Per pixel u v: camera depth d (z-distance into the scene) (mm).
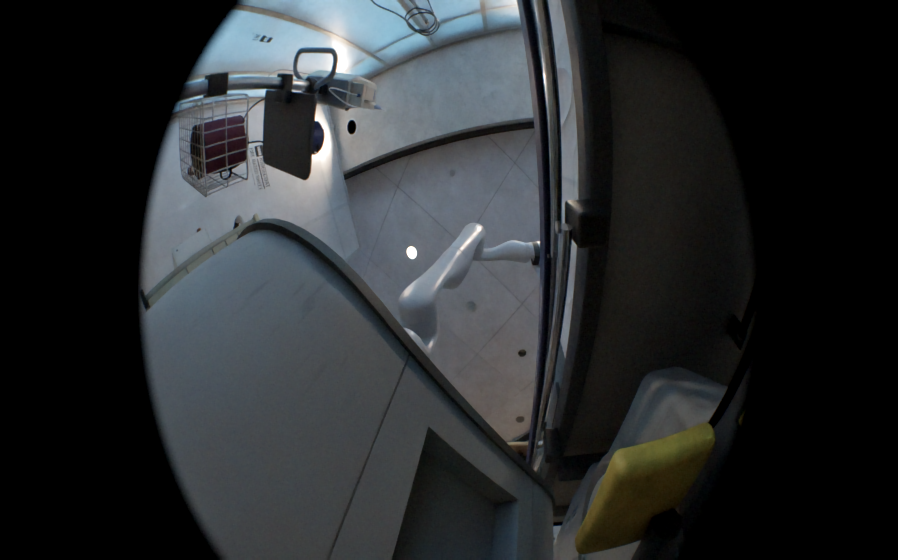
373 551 57
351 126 2356
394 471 81
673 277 247
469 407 136
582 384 318
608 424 416
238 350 57
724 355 252
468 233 739
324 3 743
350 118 2317
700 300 240
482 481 127
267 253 91
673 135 169
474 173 2835
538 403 391
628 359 331
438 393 124
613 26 130
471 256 679
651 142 188
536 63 179
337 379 81
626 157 210
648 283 266
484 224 3110
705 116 130
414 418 103
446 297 3796
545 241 265
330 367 81
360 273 4024
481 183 2872
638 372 337
